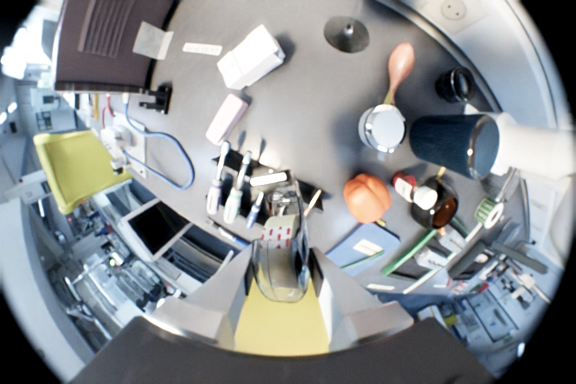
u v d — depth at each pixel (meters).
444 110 0.141
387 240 0.254
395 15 0.097
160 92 0.209
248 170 0.244
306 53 0.171
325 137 0.219
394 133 0.160
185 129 0.264
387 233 0.248
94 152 0.746
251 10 0.145
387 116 0.154
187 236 1.911
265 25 0.158
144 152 0.314
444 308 1.555
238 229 0.340
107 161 0.927
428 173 0.193
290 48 0.172
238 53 0.153
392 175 0.215
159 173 0.313
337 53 0.161
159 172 0.335
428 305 1.704
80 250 1.429
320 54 0.167
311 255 0.077
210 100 0.230
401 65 0.118
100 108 0.317
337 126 0.208
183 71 0.213
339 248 0.286
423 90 0.143
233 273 0.054
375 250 0.270
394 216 0.242
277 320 0.631
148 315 1.674
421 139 0.146
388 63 0.138
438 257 0.204
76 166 0.551
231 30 0.168
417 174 0.200
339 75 0.176
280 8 0.138
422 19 0.082
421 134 0.145
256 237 0.337
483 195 0.153
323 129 0.215
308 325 0.540
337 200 0.256
